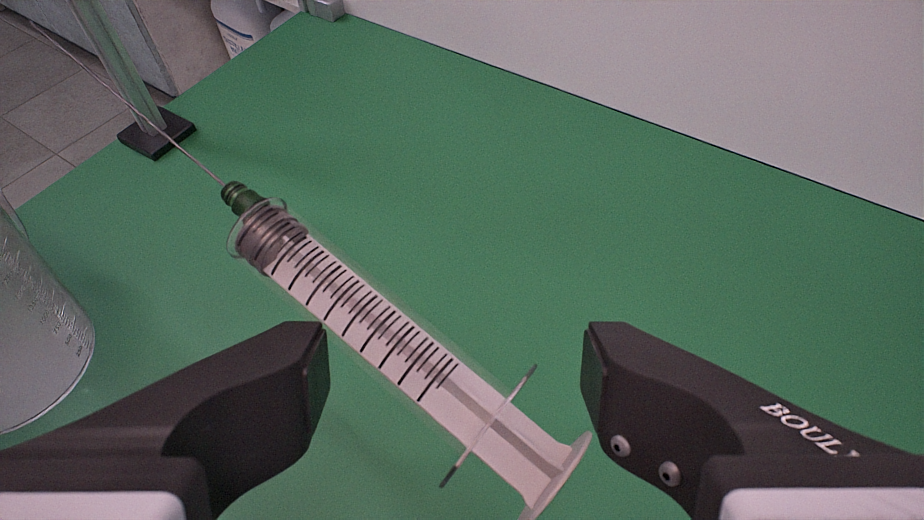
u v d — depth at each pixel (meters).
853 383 0.481
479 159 0.647
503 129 0.675
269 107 0.709
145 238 0.591
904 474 0.069
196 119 0.699
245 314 0.535
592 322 0.137
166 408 0.098
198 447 0.100
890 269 0.547
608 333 0.131
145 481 0.066
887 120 0.535
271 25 1.520
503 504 0.432
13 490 0.065
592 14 0.623
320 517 0.429
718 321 0.518
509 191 0.617
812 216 0.587
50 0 1.745
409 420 0.471
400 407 0.478
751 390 0.106
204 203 0.618
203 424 0.101
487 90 0.718
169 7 1.554
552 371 0.494
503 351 0.506
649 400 0.112
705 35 0.573
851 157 0.576
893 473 0.069
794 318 0.518
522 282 0.548
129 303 0.545
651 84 0.642
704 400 0.102
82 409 0.484
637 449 0.117
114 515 0.061
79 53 2.044
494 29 0.707
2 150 1.756
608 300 0.534
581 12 0.629
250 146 0.668
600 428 0.124
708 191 0.610
